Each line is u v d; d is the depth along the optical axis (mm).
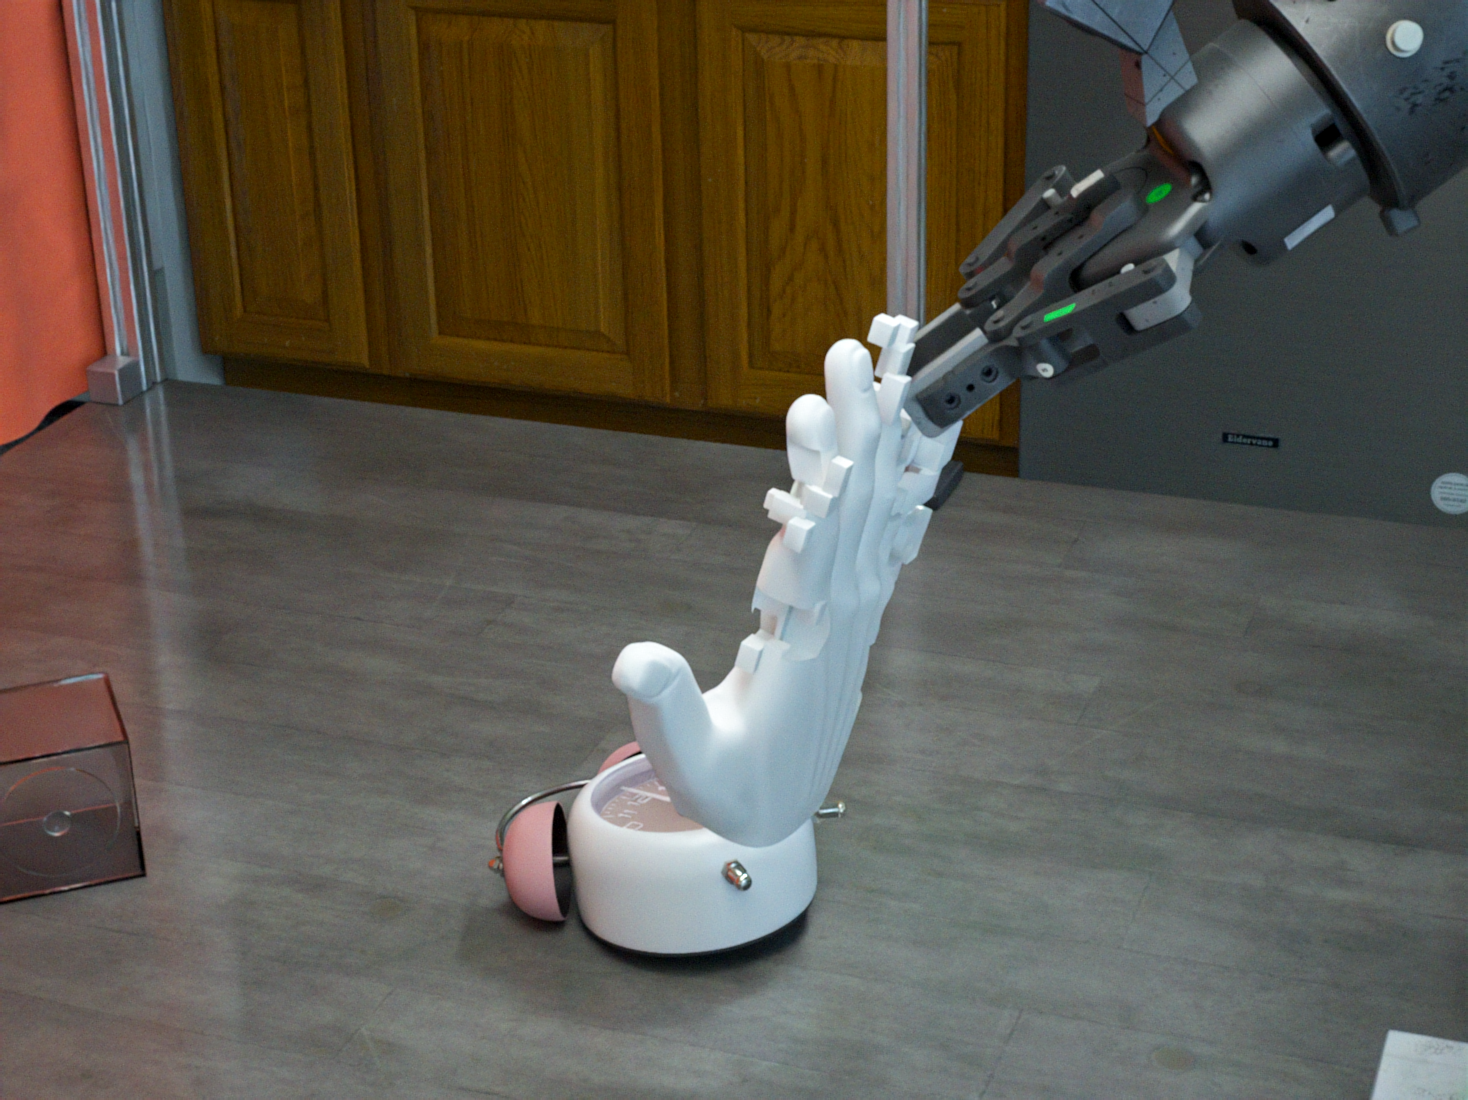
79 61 1815
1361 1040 1138
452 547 1641
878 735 1402
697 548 1631
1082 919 1232
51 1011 1183
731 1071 1129
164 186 3746
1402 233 909
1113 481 3389
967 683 1455
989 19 3233
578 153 3508
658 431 3719
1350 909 1234
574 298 3597
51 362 1875
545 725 1422
